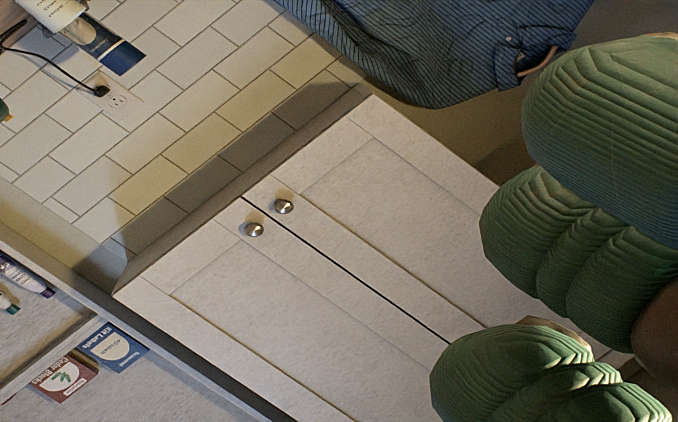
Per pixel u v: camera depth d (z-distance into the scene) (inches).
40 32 98.39
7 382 103.82
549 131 3.13
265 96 100.67
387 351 93.60
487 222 3.86
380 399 94.51
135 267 95.79
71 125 100.32
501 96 102.12
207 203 100.18
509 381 3.97
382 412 94.78
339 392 94.18
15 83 99.25
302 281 91.58
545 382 3.94
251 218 90.16
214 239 90.39
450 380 4.09
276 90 100.60
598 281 3.55
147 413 106.56
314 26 95.93
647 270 3.47
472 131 102.69
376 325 92.71
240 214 90.04
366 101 88.57
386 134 89.23
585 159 3.05
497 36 97.35
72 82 99.49
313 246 100.42
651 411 3.91
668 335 3.39
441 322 92.96
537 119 3.17
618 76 3.03
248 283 91.67
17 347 104.45
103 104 99.85
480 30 97.47
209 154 101.56
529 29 96.92
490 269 92.50
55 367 103.09
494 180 103.82
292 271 91.31
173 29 98.94
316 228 90.63
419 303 92.49
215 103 100.57
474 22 97.47
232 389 103.02
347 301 92.12
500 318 93.48
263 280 91.68
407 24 96.19
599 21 101.09
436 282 92.50
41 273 98.27
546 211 3.70
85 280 103.01
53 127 100.28
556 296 3.70
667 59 3.05
